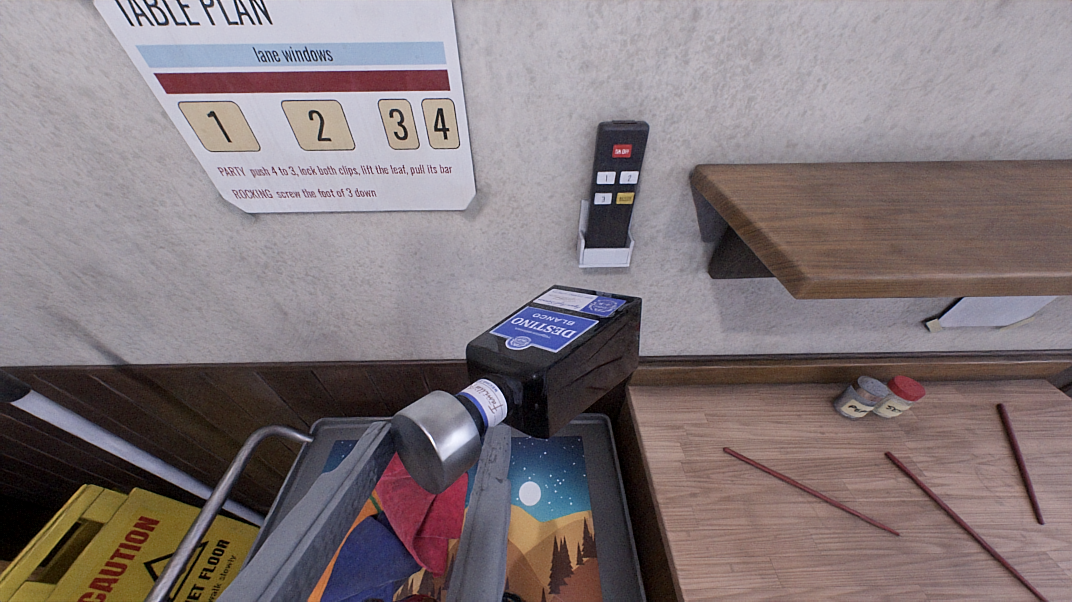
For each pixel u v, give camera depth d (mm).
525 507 552
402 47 301
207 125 341
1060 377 686
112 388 666
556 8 288
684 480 524
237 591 89
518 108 339
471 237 441
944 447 558
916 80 328
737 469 535
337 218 420
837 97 337
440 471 137
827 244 251
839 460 544
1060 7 292
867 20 296
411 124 343
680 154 373
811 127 356
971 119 352
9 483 989
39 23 290
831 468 535
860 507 494
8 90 323
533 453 617
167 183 387
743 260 398
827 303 533
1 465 903
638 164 353
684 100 337
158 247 445
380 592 468
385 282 491
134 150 362
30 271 469
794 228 269
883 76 325
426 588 477
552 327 212
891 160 380
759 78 325
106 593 763
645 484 583
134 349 585
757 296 521
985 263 232
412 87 321
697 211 420
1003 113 349
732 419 598
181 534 909
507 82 324
